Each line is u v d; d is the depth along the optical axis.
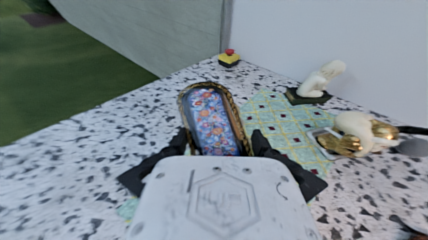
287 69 0.579
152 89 0.569
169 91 0.561
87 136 0.441
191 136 0.173
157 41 1.259
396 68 0.379
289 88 0.508
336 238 0.290
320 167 0.373
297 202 0.083
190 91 0.182
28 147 0.420
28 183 0.359
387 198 0.332
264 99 0.525
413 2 0.293
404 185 0.348
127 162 0.390
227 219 0.073
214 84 0.184
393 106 0.445
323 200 0.331
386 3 0.315
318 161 0.383
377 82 0.426
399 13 0.314
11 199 0.338
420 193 0.338
